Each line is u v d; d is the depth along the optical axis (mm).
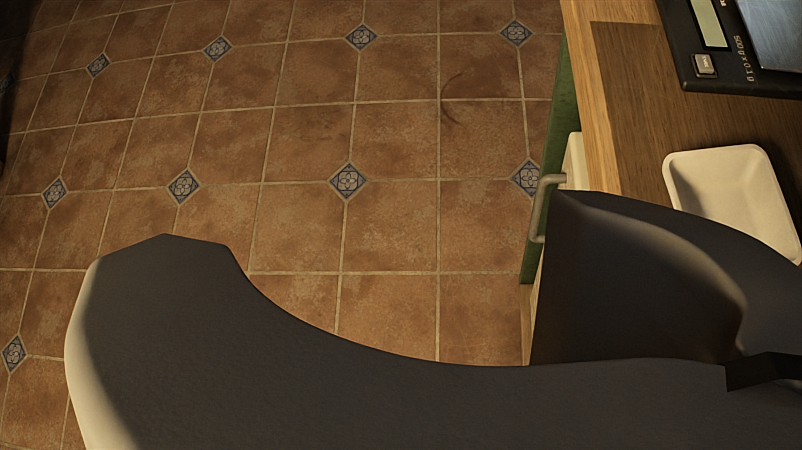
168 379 51
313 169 1497
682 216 98
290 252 1402
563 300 119
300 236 1418
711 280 75
